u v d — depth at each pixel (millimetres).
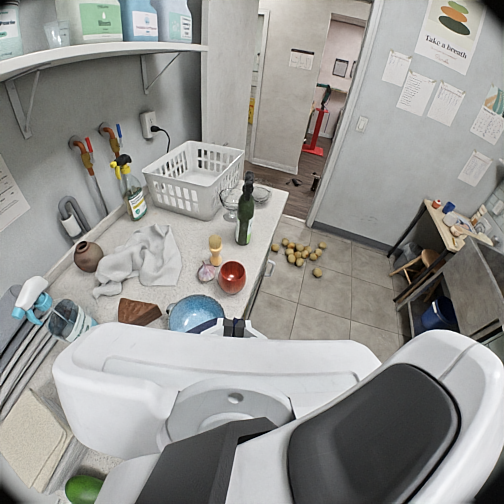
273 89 2375
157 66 765
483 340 752
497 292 671
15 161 408
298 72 2133
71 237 651
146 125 830
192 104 1137
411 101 1138
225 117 1235
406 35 860
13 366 318
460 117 1036
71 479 215
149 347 115
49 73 390
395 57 990
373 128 1385
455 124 1086
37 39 303
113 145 693
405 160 1438
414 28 805
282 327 1466
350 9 1445
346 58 3388
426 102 1093
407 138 1323
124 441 70
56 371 70
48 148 493
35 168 475
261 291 1663
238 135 1589
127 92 690
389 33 899
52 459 204
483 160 1125
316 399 86
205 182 1001
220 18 739
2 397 269
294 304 1603
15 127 372
